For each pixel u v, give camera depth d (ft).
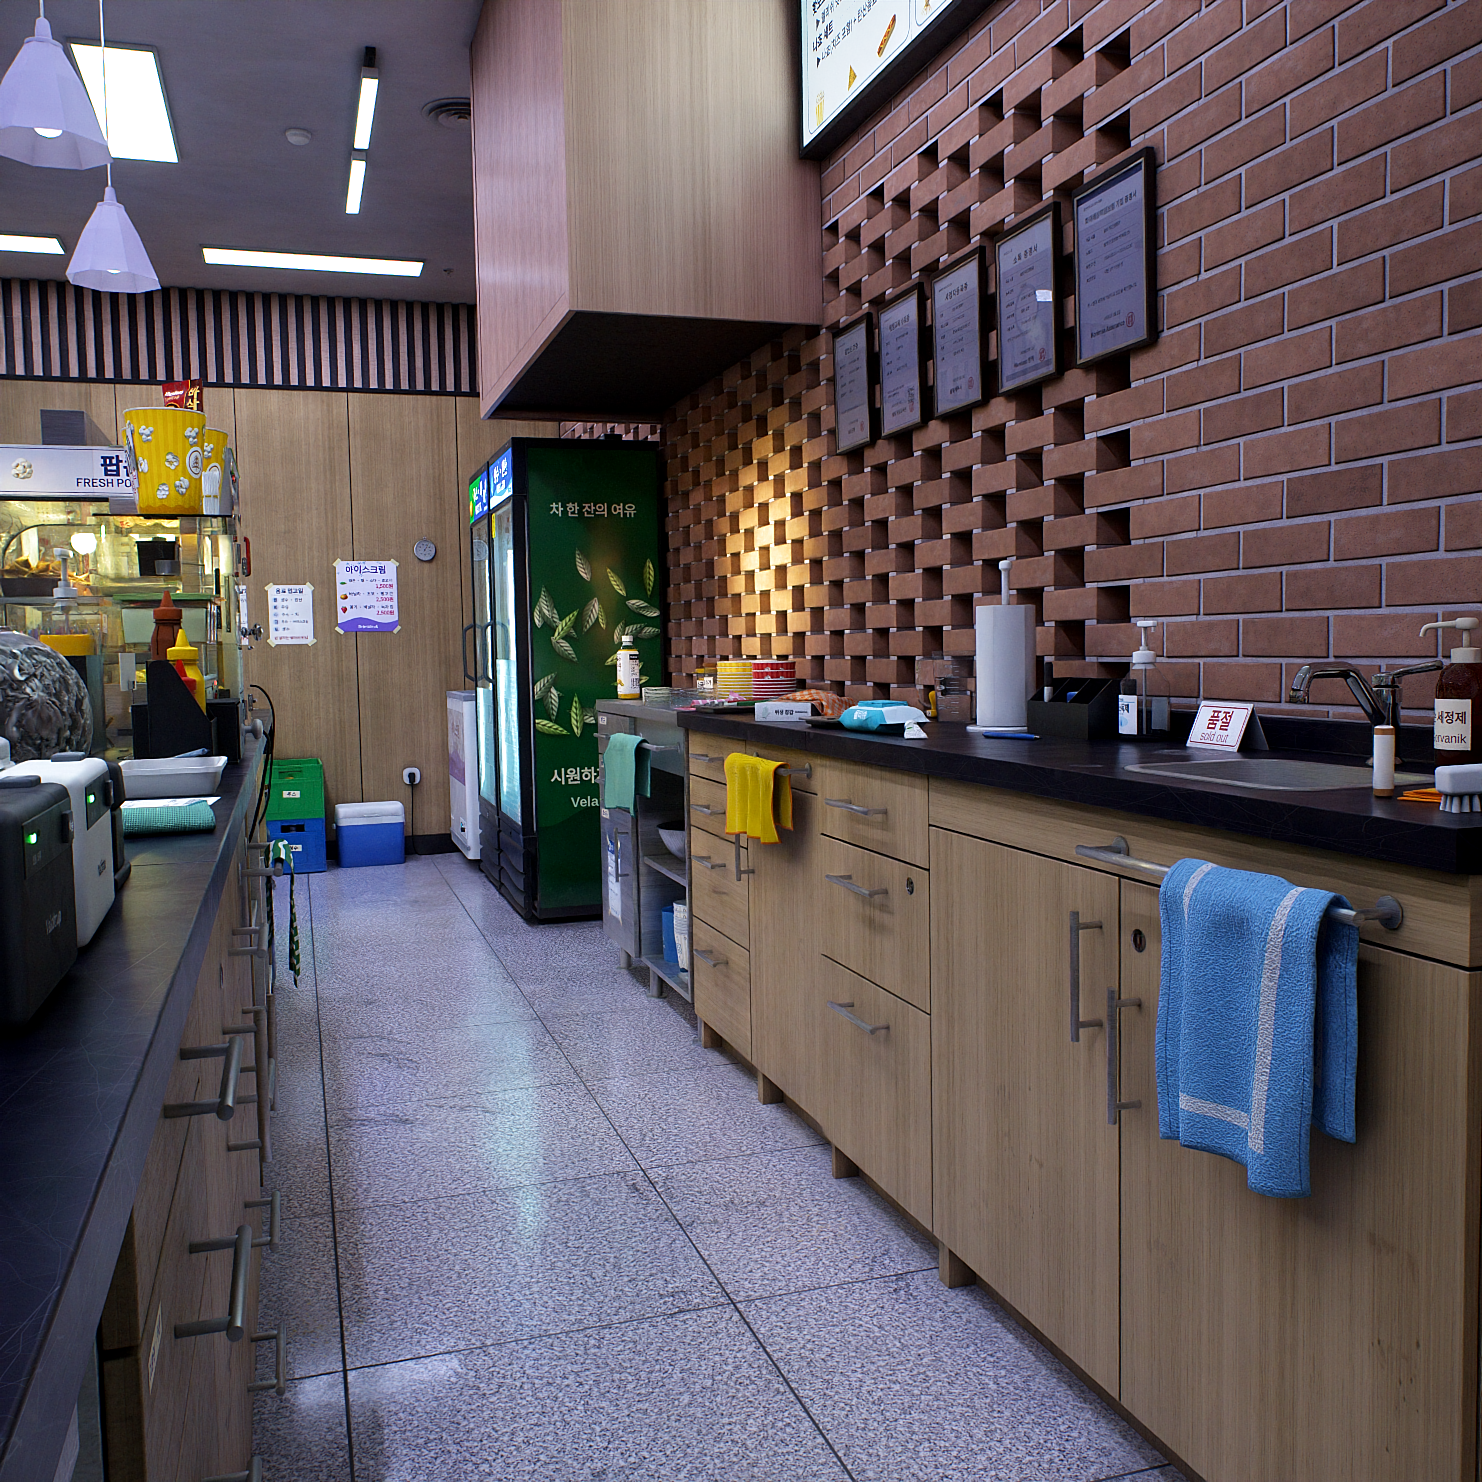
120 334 27.060
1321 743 6.440
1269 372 6.755
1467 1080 3.976
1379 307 6.081
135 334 27.143
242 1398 5.102
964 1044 7.004
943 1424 6.157
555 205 12.003
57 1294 1.211
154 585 9.166
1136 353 7.797
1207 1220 5.154
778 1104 10.482
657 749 11.920
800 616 13.098
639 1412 6.301
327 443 22.921
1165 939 4.933
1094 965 5.824
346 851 22.395
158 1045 2.084
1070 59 8.561
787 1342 6.907
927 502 10.408
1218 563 7.184
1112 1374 5.814
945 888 7.142
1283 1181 4.397
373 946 16.389
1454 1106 4.021
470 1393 6.490
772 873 9.850
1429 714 5.902
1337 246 6.293
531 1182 9.043
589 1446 6.040
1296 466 6.602
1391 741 4.631
